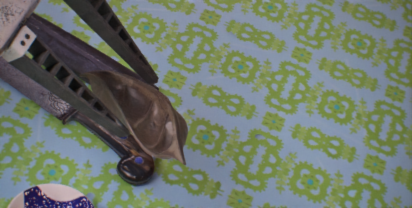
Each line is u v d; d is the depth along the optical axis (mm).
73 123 925
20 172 868
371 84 1064
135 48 766
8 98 930
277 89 1024
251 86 1019
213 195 899
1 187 852
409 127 1028
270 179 930
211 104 986
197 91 995
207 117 971
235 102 996
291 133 981
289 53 1071
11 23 665
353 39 1115
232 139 957
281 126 985
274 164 945
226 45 1057
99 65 969
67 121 916
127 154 891
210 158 932
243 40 1070
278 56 1063
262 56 1057
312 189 933
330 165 961
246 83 1020
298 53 1075
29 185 860
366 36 1124
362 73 1075
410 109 1049
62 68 700
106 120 722
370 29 1136
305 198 922
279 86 1028
